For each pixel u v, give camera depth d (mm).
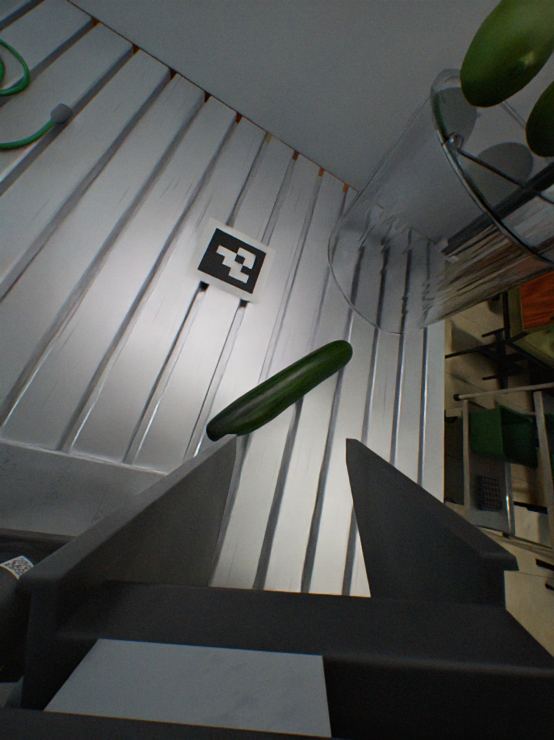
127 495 193
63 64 272
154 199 273
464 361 1859
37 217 226
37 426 190
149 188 287
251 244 307
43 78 260
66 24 286
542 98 222
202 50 306
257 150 351
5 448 174
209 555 71
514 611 1450
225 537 219
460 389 1762
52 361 204
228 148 332
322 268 342
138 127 288
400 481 53
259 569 233
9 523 166
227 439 93
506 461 1403
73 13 293
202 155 313
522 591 1512
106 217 249
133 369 224
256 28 280
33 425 190
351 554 261
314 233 353
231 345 278
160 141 295
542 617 1521
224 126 339
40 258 219
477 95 208
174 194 284
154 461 213
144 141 287
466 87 211
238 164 331
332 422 295
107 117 276
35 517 171
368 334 344
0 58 245
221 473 82
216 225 295
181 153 302
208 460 68
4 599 126
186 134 312
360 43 273
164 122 303
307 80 309
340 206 407
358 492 81
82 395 206
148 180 279
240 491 233
